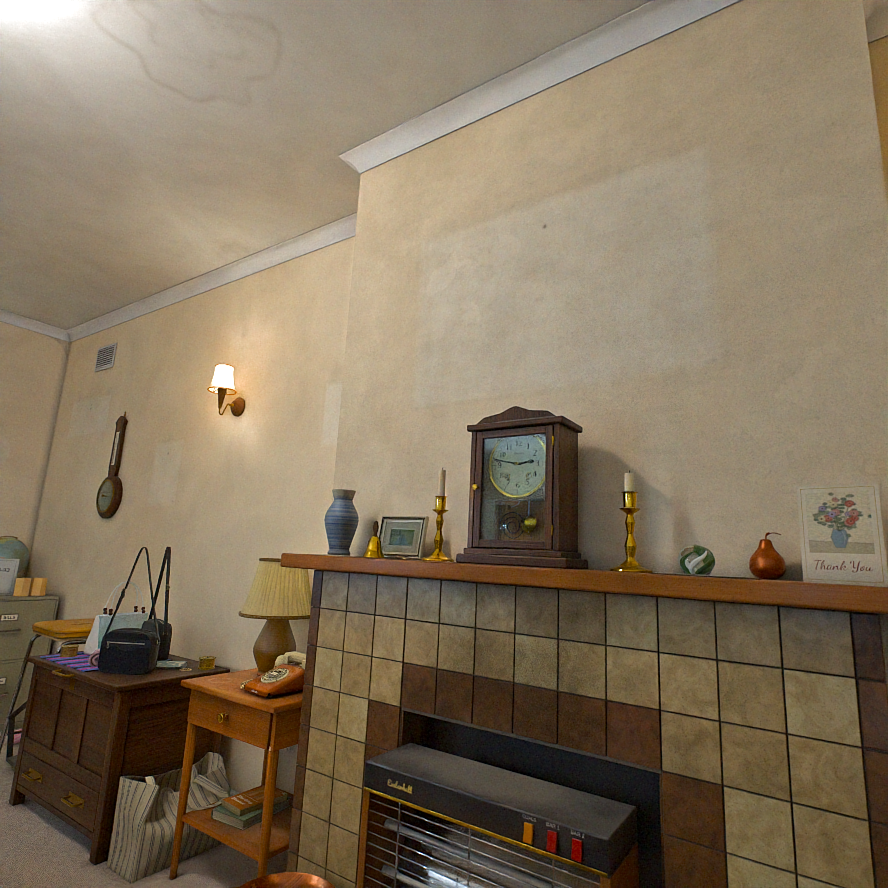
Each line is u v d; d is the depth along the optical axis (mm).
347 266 2503
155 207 2483
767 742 971
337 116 1911
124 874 1790
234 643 2445
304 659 1867
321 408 2420
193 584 2691
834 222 1185
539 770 1297
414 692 1386
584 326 1464
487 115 1795
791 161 1256
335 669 1541
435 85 1766
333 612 1584
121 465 3304
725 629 1038
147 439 3193
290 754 2144
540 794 1089
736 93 1356
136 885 1755
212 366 2961
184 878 1804
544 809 1025
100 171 2258
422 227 1866
